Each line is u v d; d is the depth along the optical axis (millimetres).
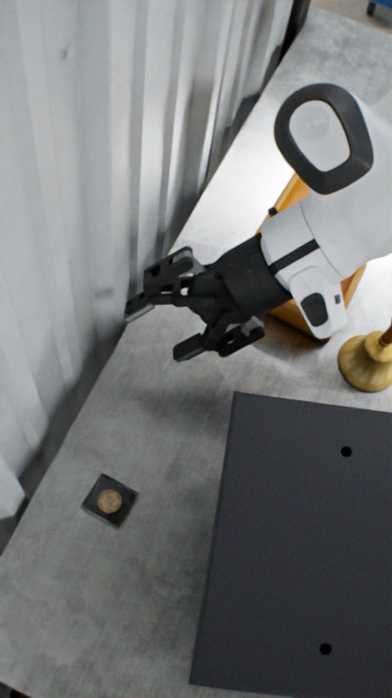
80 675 622
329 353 821
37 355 632
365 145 540
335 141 544
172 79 652
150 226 848
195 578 681
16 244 478
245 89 1044
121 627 650
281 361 811
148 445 748
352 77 1085
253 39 941
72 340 703
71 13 390
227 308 663
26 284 531
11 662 621
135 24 497
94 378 906
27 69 362
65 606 656
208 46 694
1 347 517
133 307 669
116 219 624
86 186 562
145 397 775
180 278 668
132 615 657
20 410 639
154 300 653
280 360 811
